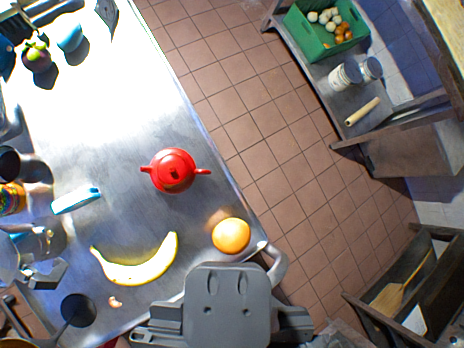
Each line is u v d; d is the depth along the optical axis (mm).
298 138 1393
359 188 1479
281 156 1356
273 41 1412
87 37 371
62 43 322
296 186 1364
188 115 406
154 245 376
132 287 361
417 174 1123
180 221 389
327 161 1430
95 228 355
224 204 409
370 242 1477
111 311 348
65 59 360
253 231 417
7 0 281
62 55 359
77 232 347
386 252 1509
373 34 1236
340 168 1450
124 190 372
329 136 1448
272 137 1352
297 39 1191
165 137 394
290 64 1427
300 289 1326
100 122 370
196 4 1312
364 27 1180
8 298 881
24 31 341
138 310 359
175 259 382
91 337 334
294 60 1438
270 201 1321
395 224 1548
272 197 1325
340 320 1205
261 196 1310
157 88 397
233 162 1287
